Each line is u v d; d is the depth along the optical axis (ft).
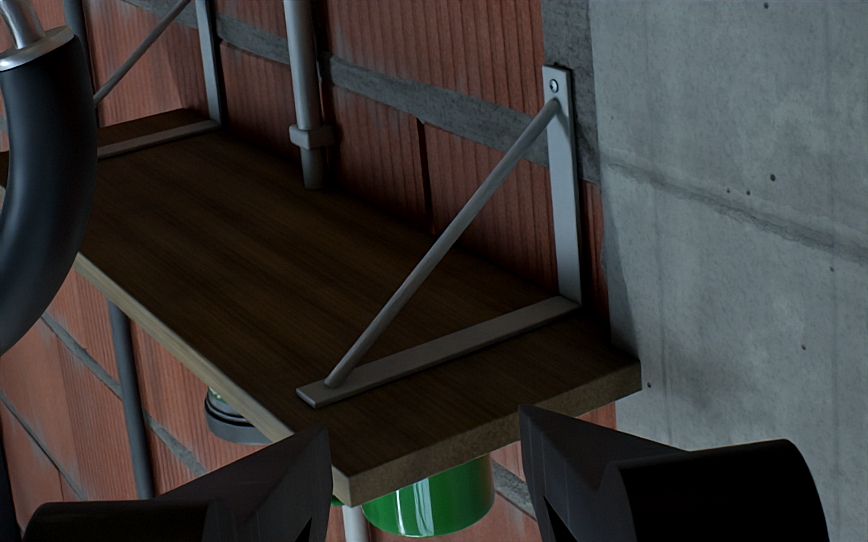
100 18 5.038
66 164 1.356
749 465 0.506
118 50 4.938
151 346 5.252
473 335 2.754
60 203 1.362
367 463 2.368
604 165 2.603
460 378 2.621
